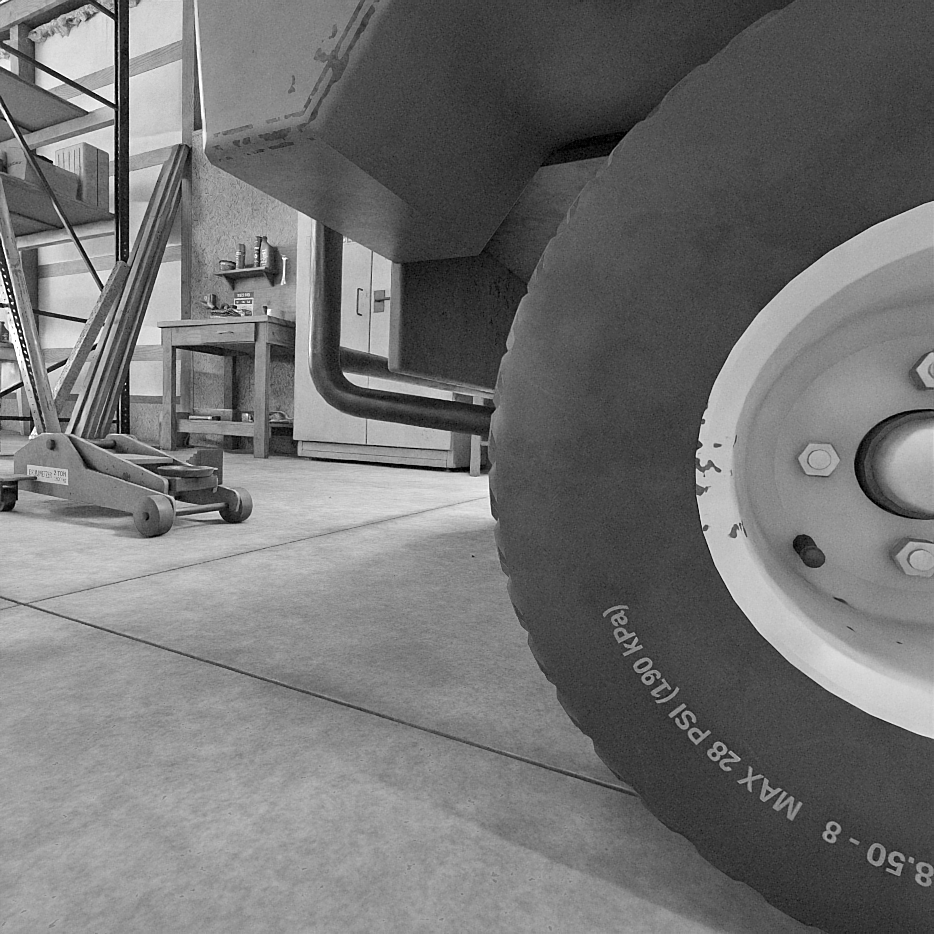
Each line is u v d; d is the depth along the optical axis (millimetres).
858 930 239
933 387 292
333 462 3358
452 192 481
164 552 957
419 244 551
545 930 263
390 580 848
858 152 224
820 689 245
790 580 296
